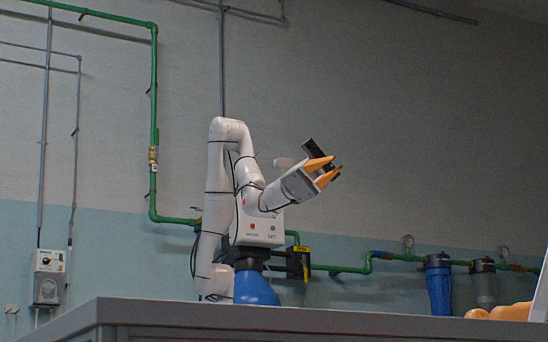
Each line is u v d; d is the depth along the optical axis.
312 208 4.054
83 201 3.516
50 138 3.522
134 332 1.141
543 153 4.935
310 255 3.976
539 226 4.756
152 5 3.935
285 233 3.831
